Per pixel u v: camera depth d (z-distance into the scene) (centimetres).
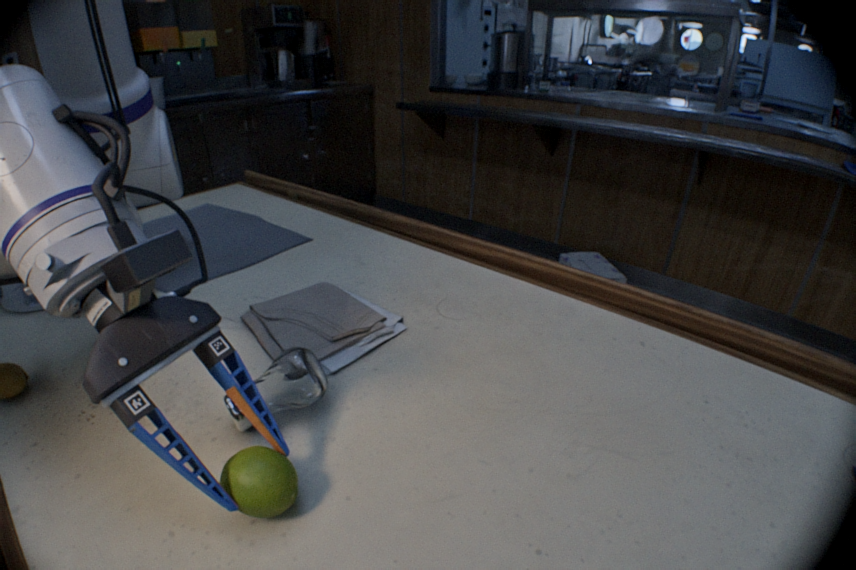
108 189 29.8
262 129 239.0
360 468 39.0
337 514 35.0
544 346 54.8
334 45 295.7
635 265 217.7
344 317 58.0
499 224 264.8
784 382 47.2
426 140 276.5
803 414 42.5
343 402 46.4
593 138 206.3
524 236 256.1
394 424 43.6
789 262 167.7
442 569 30.9
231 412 40.3
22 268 26.9
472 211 274.5
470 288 68.2
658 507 34.6
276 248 82.2
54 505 34.2
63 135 28.7
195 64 223.4
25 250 26.2
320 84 279.8
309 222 94.9
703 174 179.1
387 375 50.2
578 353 53.4
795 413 42.7
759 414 43.1
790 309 173.7
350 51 288.2
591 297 65.6
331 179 289.3
